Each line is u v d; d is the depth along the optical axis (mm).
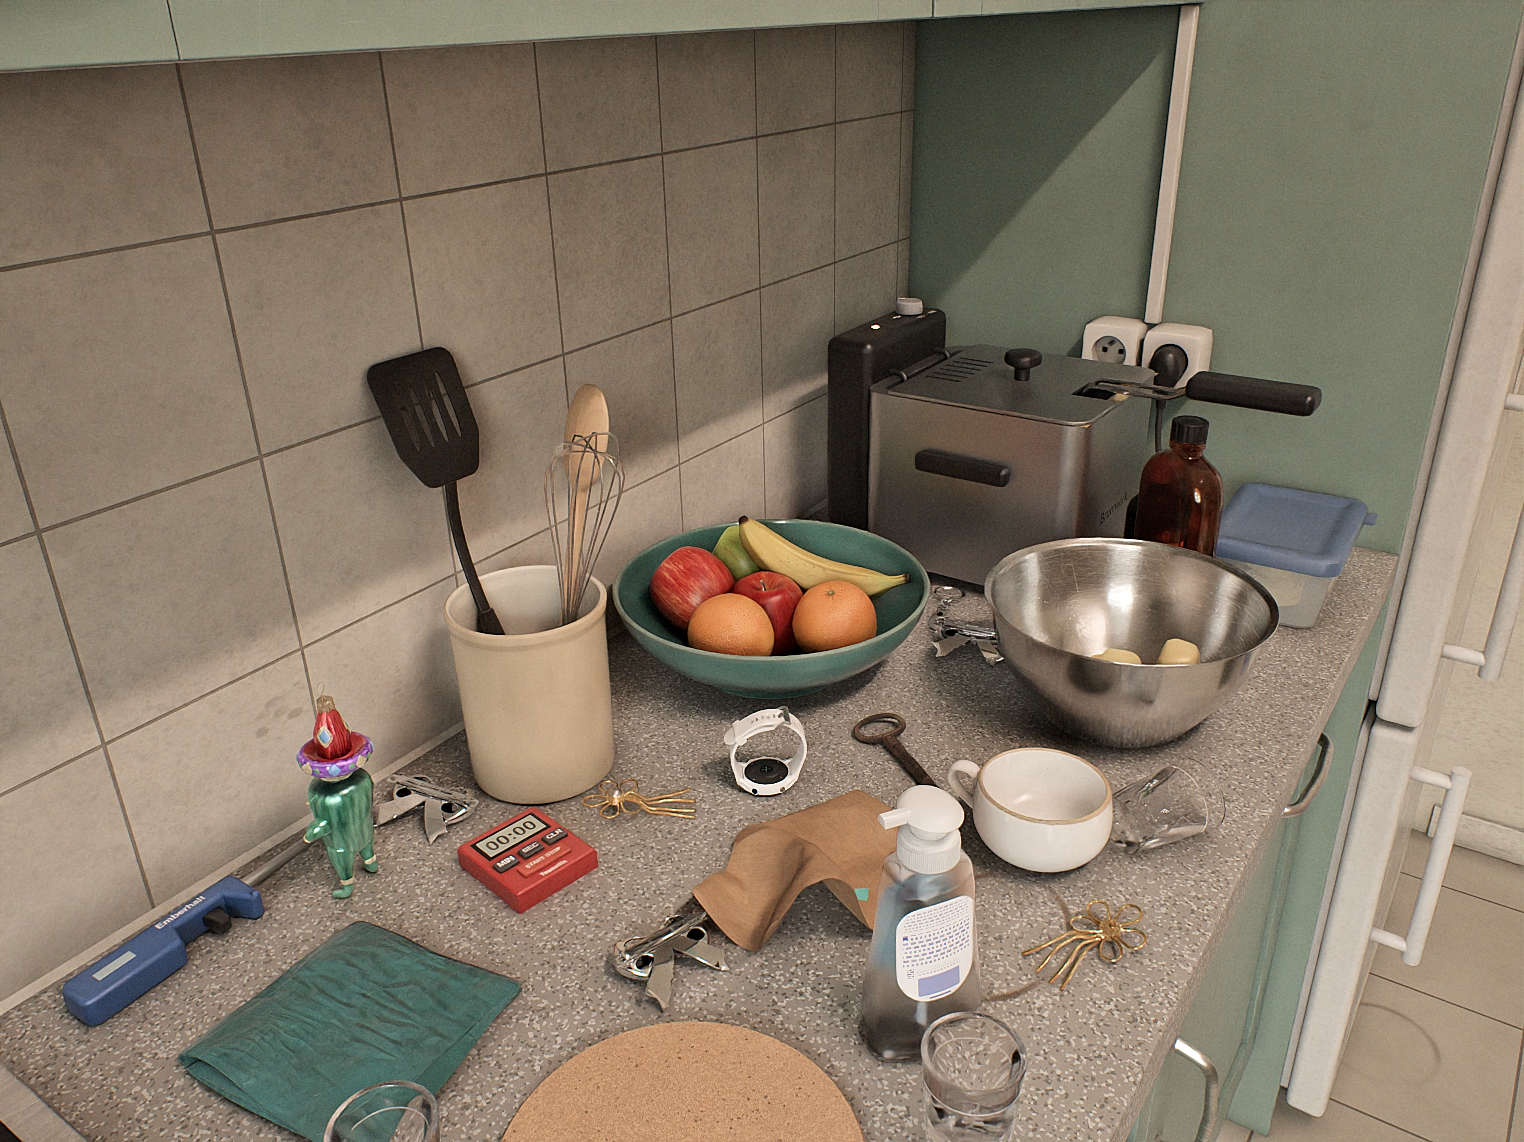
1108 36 1286
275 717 879
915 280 1523
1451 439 1265
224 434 793
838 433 1285
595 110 1006
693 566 1101
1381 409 1266
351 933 798
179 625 798
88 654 751
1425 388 1235
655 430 1171
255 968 784
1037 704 1004
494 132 922
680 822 913
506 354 985
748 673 982
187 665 810
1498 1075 1786
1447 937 2047
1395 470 1280
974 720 1031
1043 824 811
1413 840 2280
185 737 821
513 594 976
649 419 1159
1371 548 1324
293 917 827
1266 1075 1661
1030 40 1334
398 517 931
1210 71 1242
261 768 879
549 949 793
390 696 966
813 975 767
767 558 1124
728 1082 680
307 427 845
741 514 1332
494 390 984
